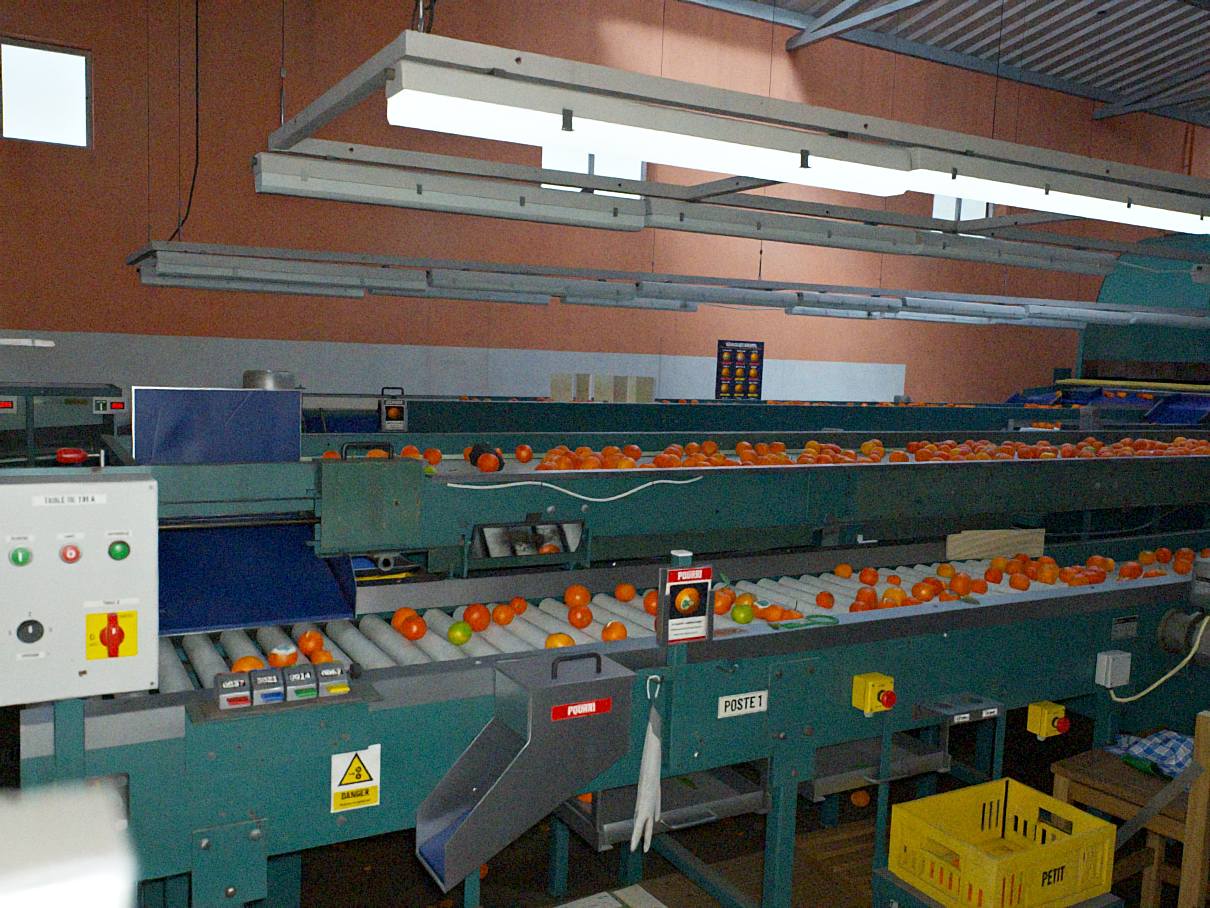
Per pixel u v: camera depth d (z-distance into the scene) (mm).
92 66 6842
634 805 2290
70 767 1557
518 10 8172
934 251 4148
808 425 6923
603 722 1872
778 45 9419
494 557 2523
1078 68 10691
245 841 1729
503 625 2416
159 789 1657
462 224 8136
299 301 7590
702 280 6156
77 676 1444
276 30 7312
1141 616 2894
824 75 9711
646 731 2110
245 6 7196
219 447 2550
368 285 5162
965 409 7638
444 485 2507
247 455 2584
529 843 3382
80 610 1437
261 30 7264
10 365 6738
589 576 2718
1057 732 2673
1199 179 3100
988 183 2635
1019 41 9994
